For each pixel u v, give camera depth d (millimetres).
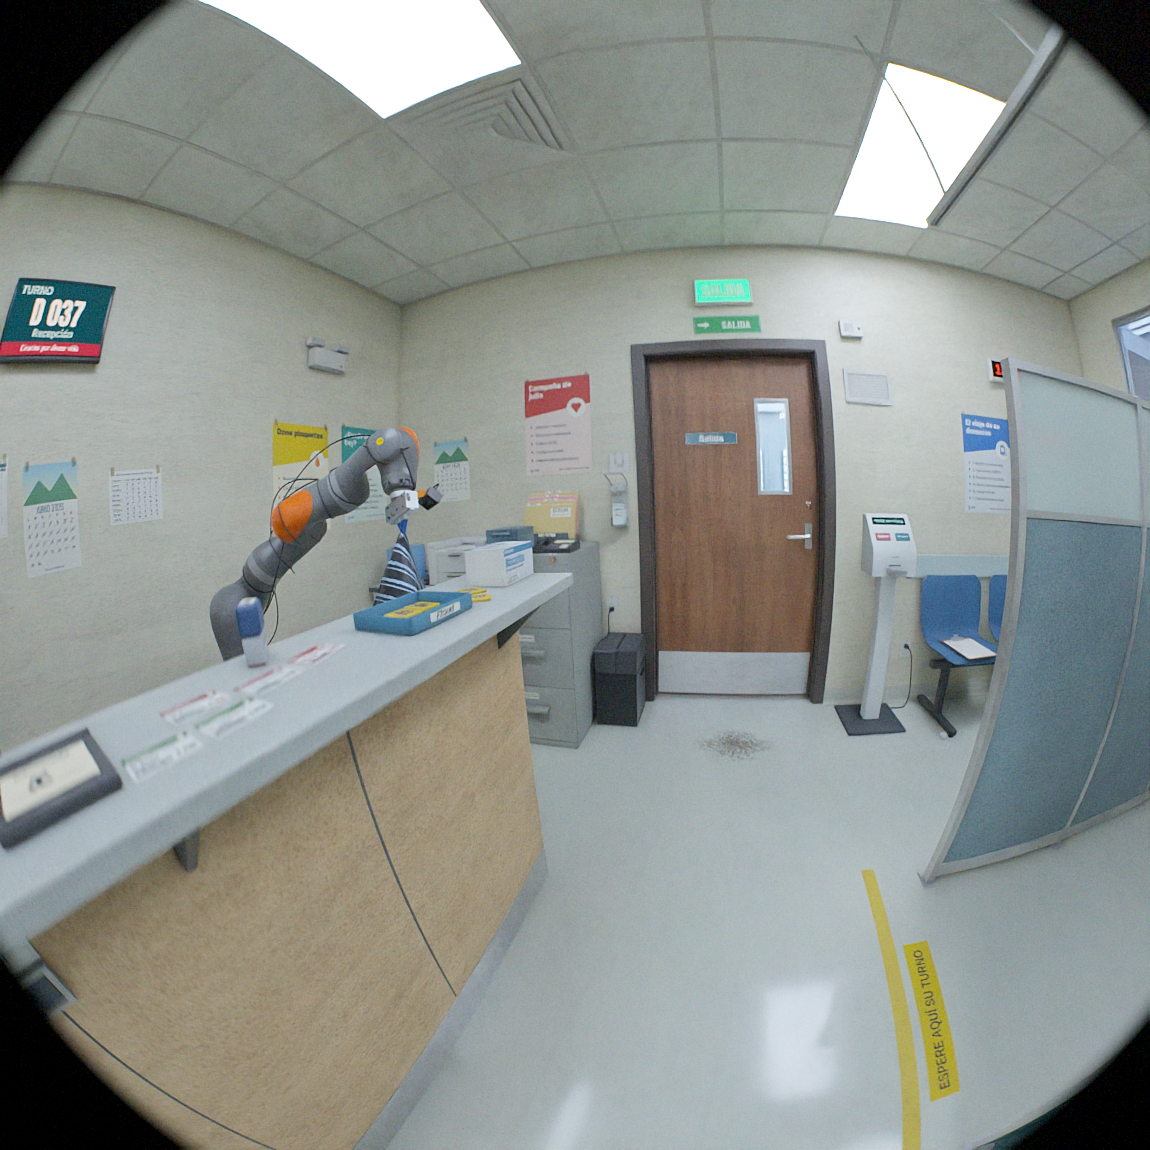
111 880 109
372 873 569
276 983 306
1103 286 1030
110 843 123
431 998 616
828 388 2181
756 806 1635
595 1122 415
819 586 2442
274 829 408
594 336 2471
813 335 2155
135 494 1113
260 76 441
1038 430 742
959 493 2066
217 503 1558
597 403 2538
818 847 1321
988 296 1742
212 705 352
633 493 2575
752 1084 476
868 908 969
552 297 2487
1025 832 859
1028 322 1673
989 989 451
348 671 484
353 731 589
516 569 1049
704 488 2571
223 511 1596
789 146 1183
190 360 1278
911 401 2064
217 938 258
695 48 706
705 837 1489
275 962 323
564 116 1107
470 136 1161
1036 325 1653
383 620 639
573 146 1303
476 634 671
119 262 714
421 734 759
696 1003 774
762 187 1532
